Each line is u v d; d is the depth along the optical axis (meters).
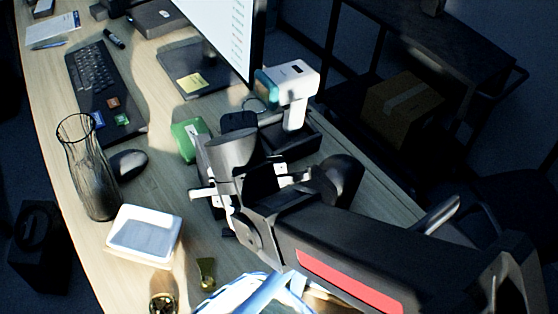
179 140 0.789
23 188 1.750
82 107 0.848
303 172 0.544
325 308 0.591
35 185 1.774
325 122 0.890
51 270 1.317
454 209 0.462
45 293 1.393
